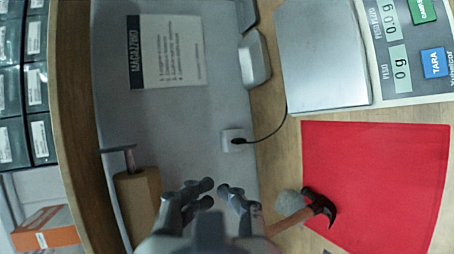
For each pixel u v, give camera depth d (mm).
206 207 190
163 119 561
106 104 487
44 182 429
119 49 496
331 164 392
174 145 577
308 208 385
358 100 239
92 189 347
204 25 609
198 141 610
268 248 89
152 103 545
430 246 200
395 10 186
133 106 521
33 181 413
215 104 634
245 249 82
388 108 264
